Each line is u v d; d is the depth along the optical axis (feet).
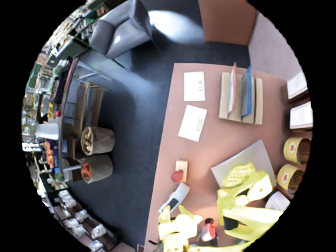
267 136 0.726
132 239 4.589
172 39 4.579
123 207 4.856
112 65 5.777
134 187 4.678
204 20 2.855
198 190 0.891
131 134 4.887
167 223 0.468
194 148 0.937
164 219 0.506
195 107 0.952
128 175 4.821
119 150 5.072
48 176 6.788
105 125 5.512
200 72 0.954
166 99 4.446
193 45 4.214
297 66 0.785
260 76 0.765
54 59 7.436
